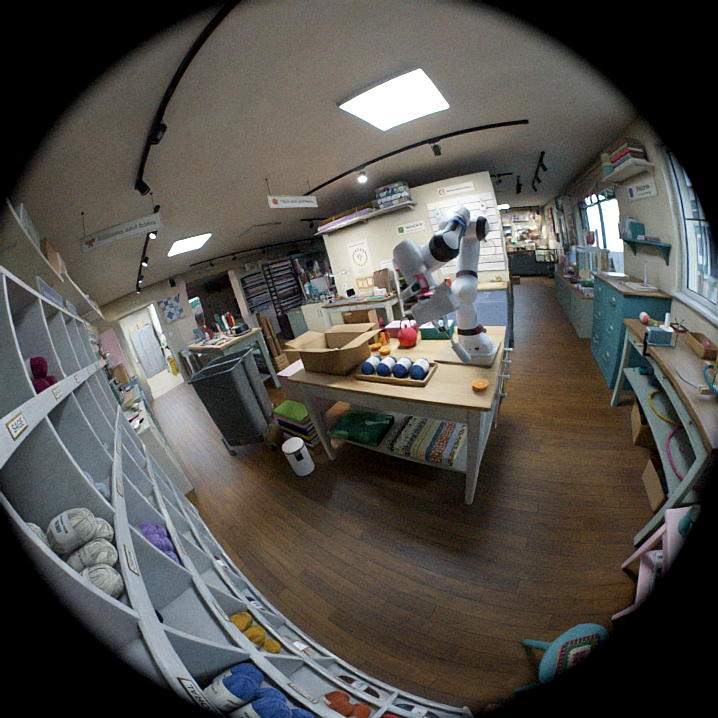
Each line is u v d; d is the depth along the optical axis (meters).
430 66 0.610
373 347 1.604
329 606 0.781
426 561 0.922
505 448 1.433
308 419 1.844
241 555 1.113
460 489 1.279
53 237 0.681
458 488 1.291
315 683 0.250
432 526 1.110
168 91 0.376
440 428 1.421
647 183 0.542
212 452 2.241
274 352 3.317
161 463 1.536
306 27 0.296
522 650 0.284
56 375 0.352
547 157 1.755
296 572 0.993
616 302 1.229
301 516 1.380
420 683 0.307
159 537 0.468
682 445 0.351
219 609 0.336
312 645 0.530
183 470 2.008
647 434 0.739
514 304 4.201
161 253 2.711
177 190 1.373
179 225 2.117
